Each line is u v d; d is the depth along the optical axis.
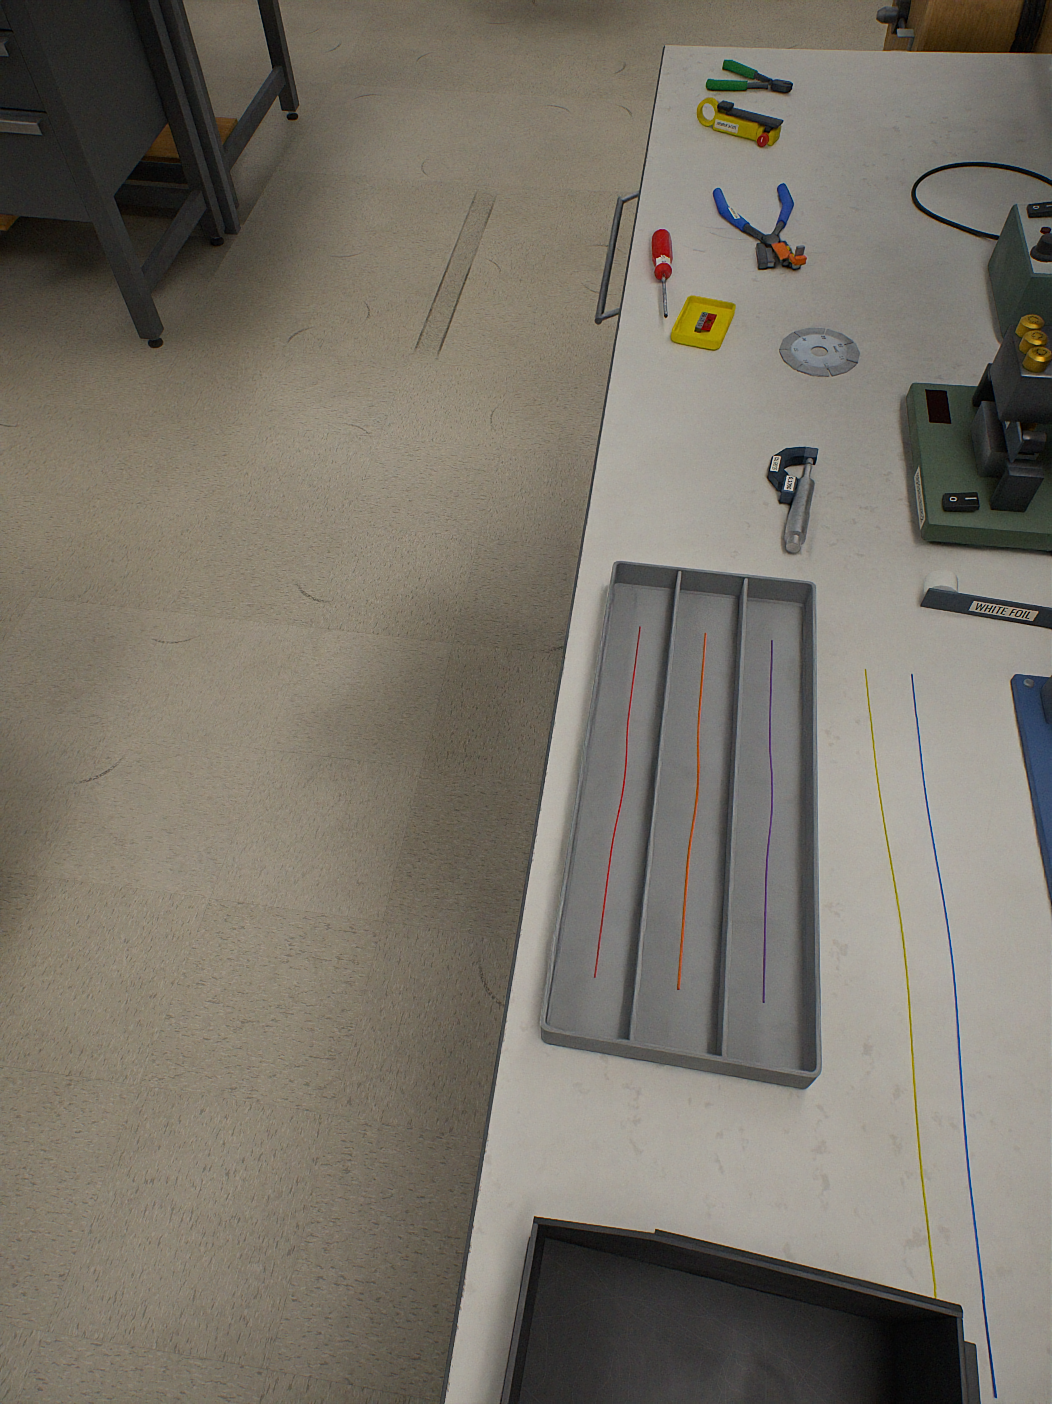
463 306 2.640
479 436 2.324
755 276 1.105
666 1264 0.525
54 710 1.870
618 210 1.329
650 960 0.634
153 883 1.653
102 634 1.980
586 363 2.483
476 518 2.160
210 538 2.137
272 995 1.536
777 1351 0.512
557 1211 0.554
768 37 3.575
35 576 2.078
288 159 3.125
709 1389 0.504
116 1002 1.535
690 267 1.118
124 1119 1.434
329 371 2.482
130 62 2.371
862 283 1.091
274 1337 1.276
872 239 1.143
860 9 3.689
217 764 1.790
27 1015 1.527
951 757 0.726
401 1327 1.279
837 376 0.996
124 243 2.326
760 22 3.650
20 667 1.934
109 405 2.413
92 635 1.979
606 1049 0.592
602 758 0.726
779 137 1.290
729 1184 0.561
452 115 3.283
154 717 1.856
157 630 1.984
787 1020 0.610
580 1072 0.598
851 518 0.876
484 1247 0.545
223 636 1.972
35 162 2.183
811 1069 0.581
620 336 1.045
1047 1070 0.595
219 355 2.528
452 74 3.460
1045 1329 0.521
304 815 1.723
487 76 3.446
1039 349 0.772
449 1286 1.304
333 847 1.685
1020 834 0.688
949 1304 0.443
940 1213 0.551
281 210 2.945
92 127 2.246
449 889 1.634
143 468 2.275
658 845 0.683
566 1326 0.520
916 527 0.867
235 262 2.783
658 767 0.691
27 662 1.941
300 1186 1.377
